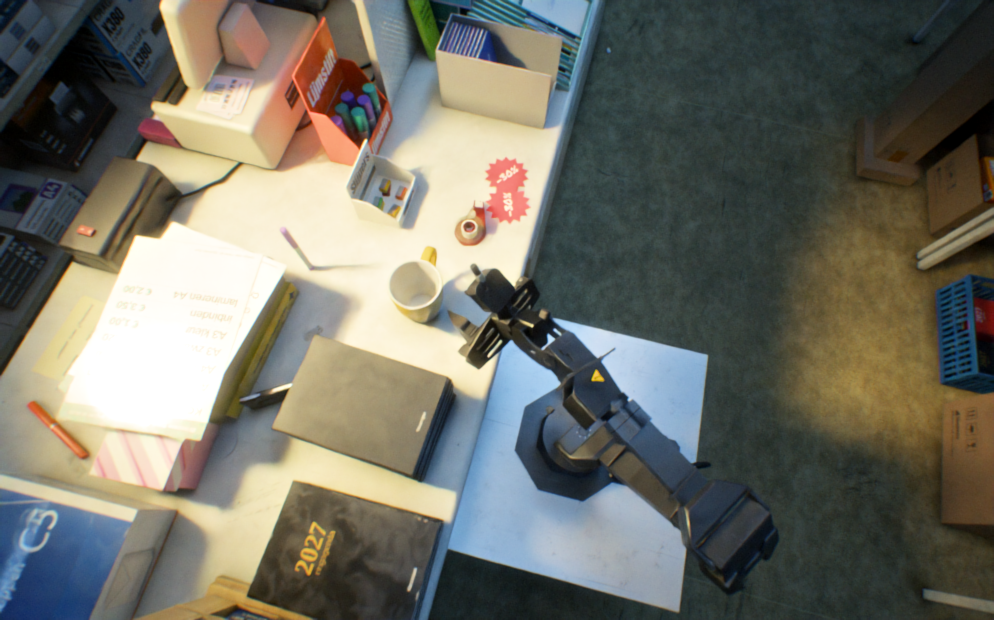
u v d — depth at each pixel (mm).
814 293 2084
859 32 2587
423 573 663
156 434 747
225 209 986
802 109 2410
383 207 987
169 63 2224
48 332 895
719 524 667
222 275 810
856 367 1980
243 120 909
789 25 2594
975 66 1787
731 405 1919
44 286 1867
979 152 2141
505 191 1010
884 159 2247
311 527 679
